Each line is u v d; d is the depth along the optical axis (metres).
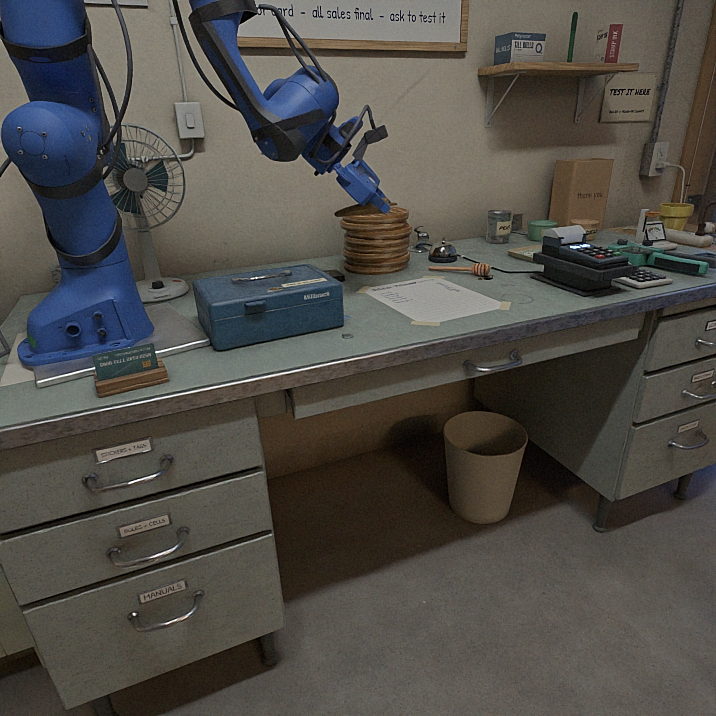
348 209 1.061
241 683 1.108
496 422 1.596
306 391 0.848
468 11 1.402
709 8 1.729
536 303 1.059
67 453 0.731
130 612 0.878
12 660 1.174
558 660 1.132
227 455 0.835
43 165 0.702
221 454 0.830
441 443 1.917
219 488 0.853
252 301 0.870
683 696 1.053
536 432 1.618
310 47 1.283
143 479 0.746
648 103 1.773
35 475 0.725
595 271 1.044
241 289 0.917
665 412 1.284
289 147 0.869
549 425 1.553
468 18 1.425
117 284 0.864
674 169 1.947
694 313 1.182
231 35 0.787
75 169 0.735
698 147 1.927
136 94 1.192
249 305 0.857
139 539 0.830
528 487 1.670
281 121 0.842
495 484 1.441
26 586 0.784
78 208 0.784
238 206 1.376
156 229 1.318
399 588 1.322
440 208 1.618
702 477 1.688
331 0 1.268
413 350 0.884
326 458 1.820
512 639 1.181
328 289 0.925
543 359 1.039
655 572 1.342
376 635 1.202
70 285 0.838
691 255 1.257
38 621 0.815
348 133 0.967
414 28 1.371
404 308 1.056
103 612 0.857
